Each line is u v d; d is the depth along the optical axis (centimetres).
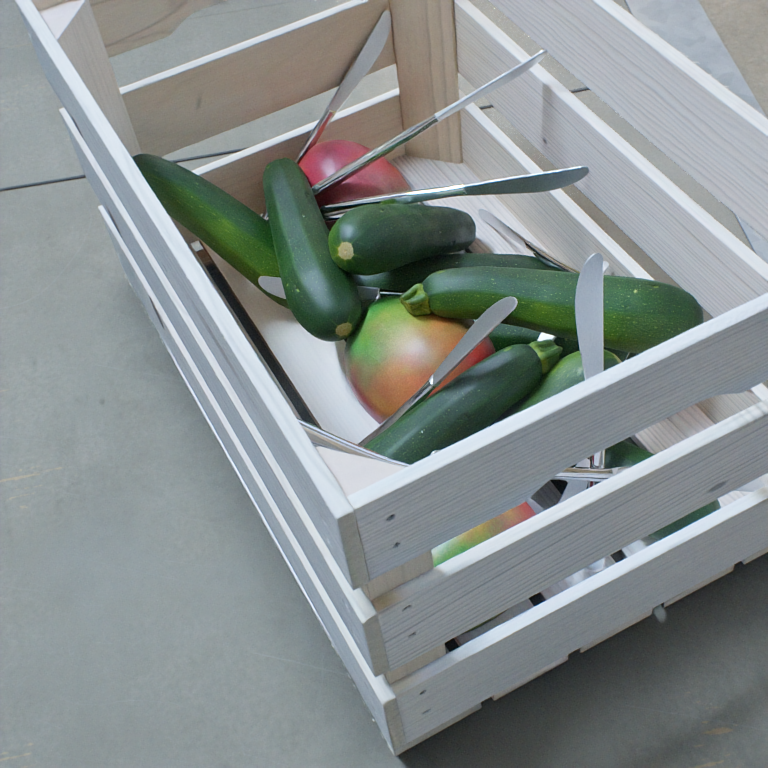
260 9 126.2
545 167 105.0
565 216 89.7
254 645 76.9
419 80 98.3
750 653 73.3
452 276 77.9
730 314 55.3
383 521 52.0
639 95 72.9
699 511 72.7
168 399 91.6
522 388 74.4
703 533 69.7
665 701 71.8
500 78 82.2
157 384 92.7
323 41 93.1
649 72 70.9
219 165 96.5
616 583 68.6
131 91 88.0
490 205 99.8
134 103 88.8
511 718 72.0
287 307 91.6
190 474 86.6
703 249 73.8
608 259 86.3
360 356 80.6
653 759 69.6
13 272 102.9
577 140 82.7
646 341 76.3
